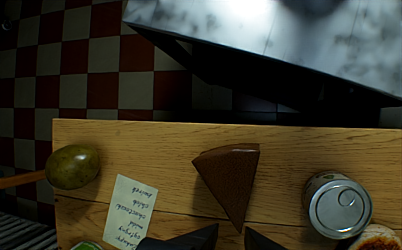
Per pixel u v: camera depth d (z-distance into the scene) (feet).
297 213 1.017
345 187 0.844
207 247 0.367
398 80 0.925
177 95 3.711
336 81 1.081
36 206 4.432
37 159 4.388
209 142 1.101
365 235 0.865
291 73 2.551
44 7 4.316
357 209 0.834
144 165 1.178
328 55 0.992
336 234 0.852
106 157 1.227
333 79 1.065
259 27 1.056
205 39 1.113
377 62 0.945
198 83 3.632
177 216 1.143
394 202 0.921
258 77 2.952
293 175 1.020
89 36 4.071
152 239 0.277
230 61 2.700
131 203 1.197
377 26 0.940
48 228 3.555
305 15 1.009
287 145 1.024
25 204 4.508
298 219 1.016
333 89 3.199
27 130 4.438
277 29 1.038
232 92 3.518
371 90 0.993
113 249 1.231
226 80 3.043
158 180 1.162
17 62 4.490
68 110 4.187
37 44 4.354
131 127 1.191
